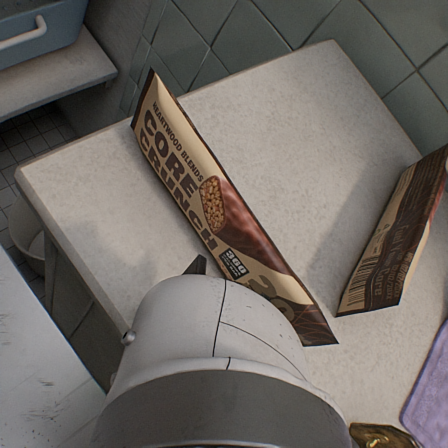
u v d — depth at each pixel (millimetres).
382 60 393
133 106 820
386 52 384
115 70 785
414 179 318
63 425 254
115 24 725
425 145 407
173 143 225
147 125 239
